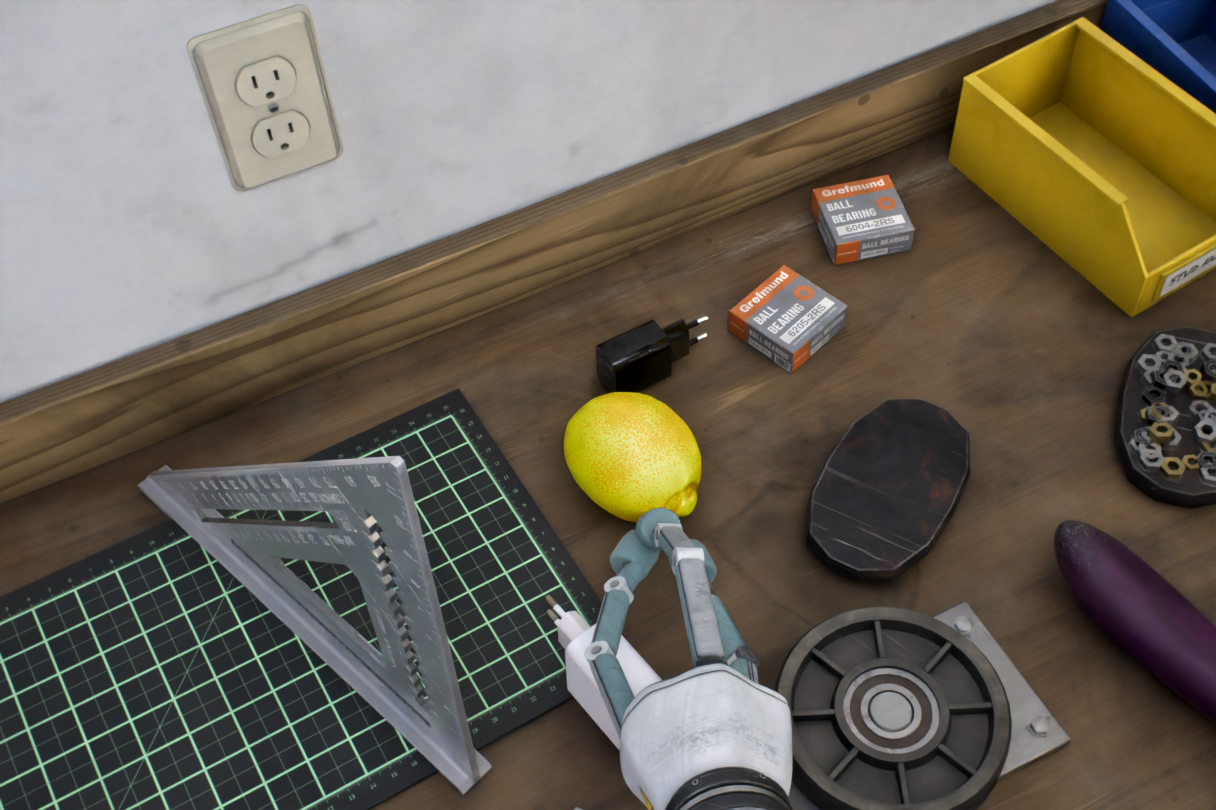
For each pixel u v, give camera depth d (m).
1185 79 1.110
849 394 1.033
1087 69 1.153
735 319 1.053
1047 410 1.021
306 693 0.905
